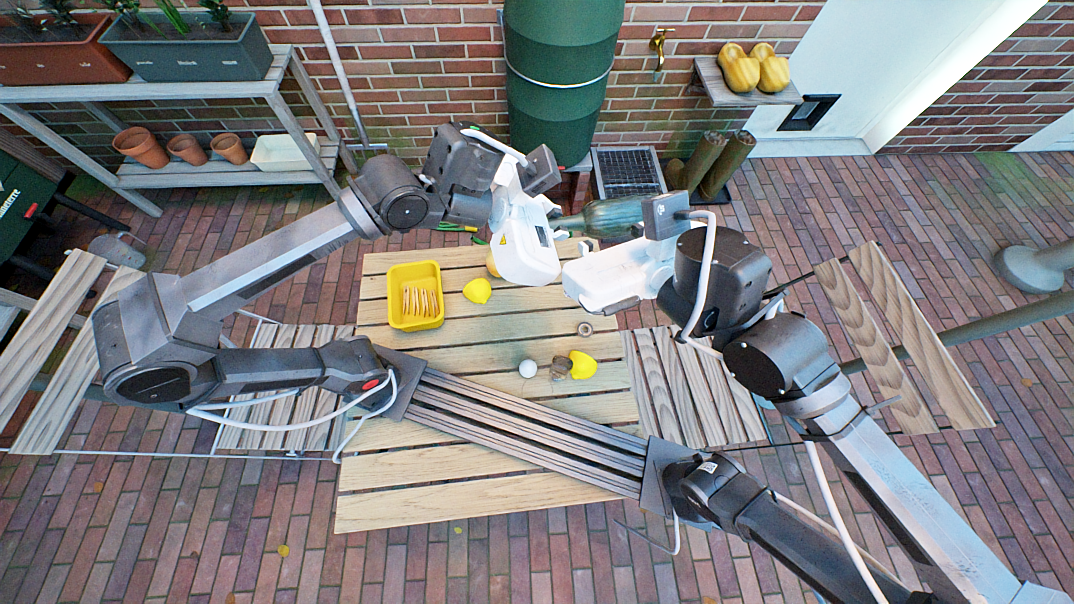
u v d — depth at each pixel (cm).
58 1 108.8
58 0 108.8
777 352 27.3
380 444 68.2
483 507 63.9
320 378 49.9
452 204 38.6
